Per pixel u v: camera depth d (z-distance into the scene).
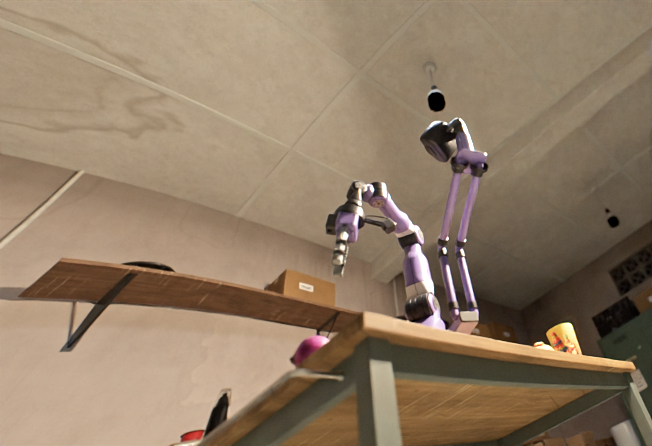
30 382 1.653
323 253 3.294
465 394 0.812
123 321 1.926
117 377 1.804
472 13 2.407
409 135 2.897
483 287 4.839
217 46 1.970
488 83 2.840
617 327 4.266
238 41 1.991
